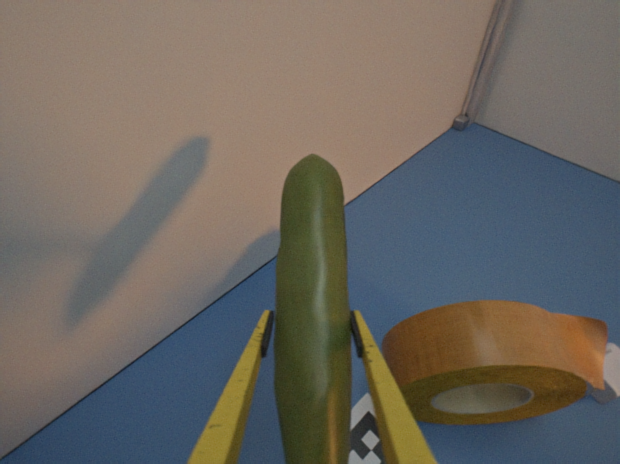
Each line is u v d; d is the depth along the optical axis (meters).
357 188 0.482
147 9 0.198
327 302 0.152
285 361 0.147
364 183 0.489
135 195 0.254
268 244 0.404
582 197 0.481
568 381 0.224
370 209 0.477
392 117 0.448
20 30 0.166
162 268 0.309
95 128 0.212
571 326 0.243
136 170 0.244
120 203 0.249
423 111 0.499
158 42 0.211
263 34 0.257
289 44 0.278
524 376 0.220
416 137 0.527
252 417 0.311
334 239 0.168
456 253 0.424
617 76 0.441
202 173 0.285
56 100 0.191
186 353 0.351
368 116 0.409
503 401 0.273
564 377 0.219
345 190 0.462
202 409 0.316
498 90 0.553
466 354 0.218
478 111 0.594
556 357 0.216
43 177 0.206
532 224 0.451
